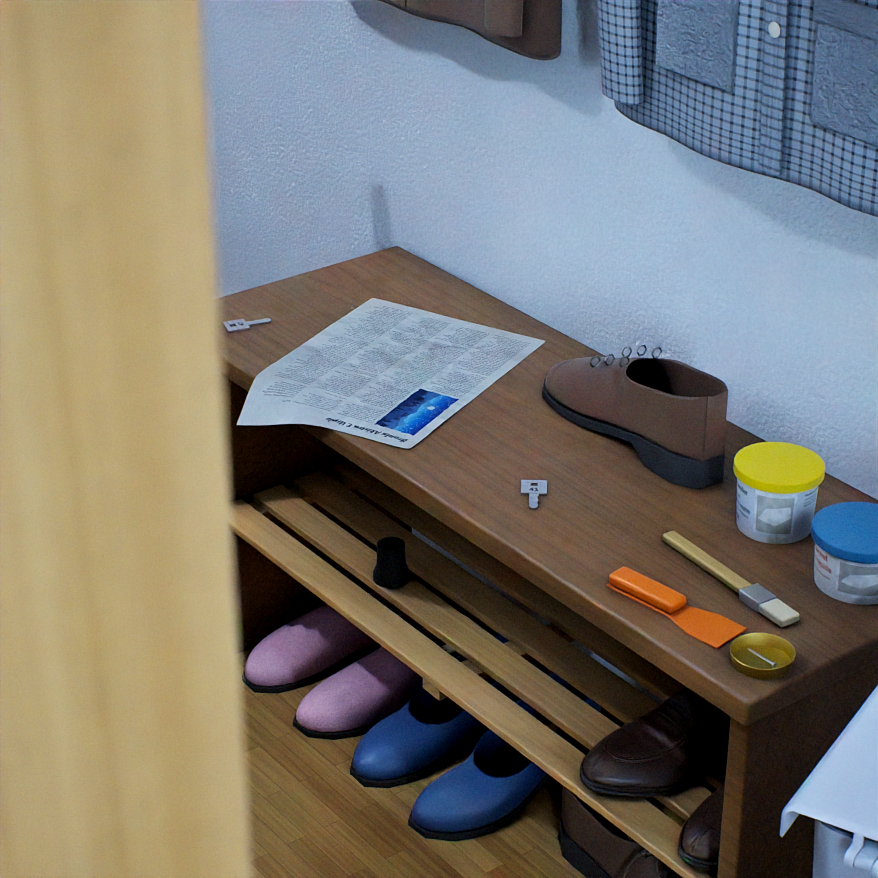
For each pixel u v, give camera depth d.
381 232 2.430
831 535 1.707
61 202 0.181
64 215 0.182
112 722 0.208
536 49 2.007
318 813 2.179
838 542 1.697
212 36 2.618
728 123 1.794
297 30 2.451
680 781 1.873
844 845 1.300
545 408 2.025
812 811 1.304
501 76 2.155
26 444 0.188
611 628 1.707
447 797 2.145
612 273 2.101
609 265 2.101
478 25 2.058
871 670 1.697
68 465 0.192
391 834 2.149
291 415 2.024
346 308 2.233
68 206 0.181
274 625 2.461
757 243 1.914
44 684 0.201
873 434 1.863
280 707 2.348
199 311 0.195
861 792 1.321
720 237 1.953
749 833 1.680
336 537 2.269
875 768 1.344
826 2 1.651
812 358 1.899
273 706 2.349
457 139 2.252
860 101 1.657
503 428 1.988
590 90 2.045
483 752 2.220
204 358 0.197
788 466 1.790
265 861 2.111
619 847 2.031
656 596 1.700
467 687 2.017
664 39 1.824
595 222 2.099
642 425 1.906
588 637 2.094
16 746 0.201
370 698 2.302
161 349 0.194
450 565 2.217
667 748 1.871
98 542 0.198
